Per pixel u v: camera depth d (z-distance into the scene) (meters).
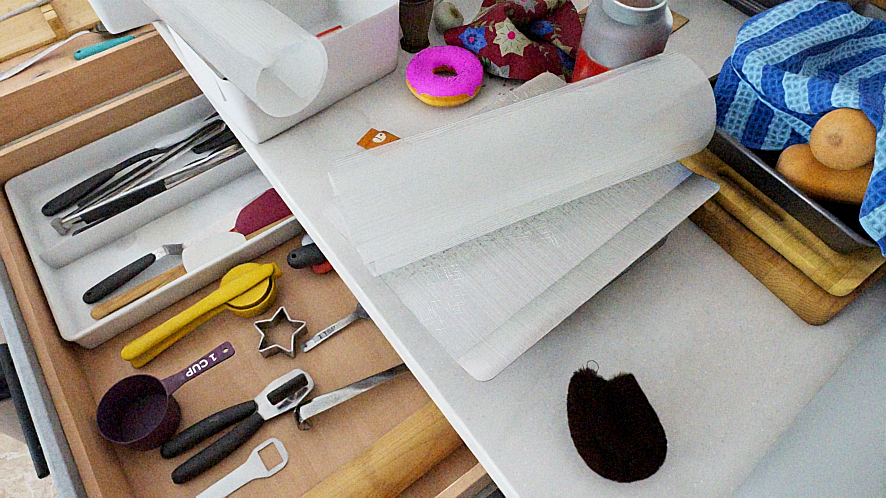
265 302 0.759
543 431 0.524
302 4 0.821
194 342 0.756
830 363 0.559
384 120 0.753
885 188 0.504
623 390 0.511
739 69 0.632
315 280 0.809
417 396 0.714
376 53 0.752
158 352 0.736
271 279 0.793
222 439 0.665
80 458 0.586
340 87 0.751
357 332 0.764
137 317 0.757
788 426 0.525
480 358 0.485
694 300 0.600
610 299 0.601
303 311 0.782
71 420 0.608
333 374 0.731
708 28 0.862
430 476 0.661
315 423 0.696
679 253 0.633
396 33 0.752
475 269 0.540
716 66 0.812
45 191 0.892
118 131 0.908
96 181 0.881
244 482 0.655
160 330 0.725
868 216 0.523
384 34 0.737
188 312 0.735
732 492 0.493
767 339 0.574
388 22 0.726
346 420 0.698
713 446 0.515
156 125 0.938
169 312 0.782
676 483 0.498
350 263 0.628
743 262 0.618
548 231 0.564
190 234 0.850
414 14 0.773
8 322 0.649
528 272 0.537
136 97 0.896
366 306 0.618
